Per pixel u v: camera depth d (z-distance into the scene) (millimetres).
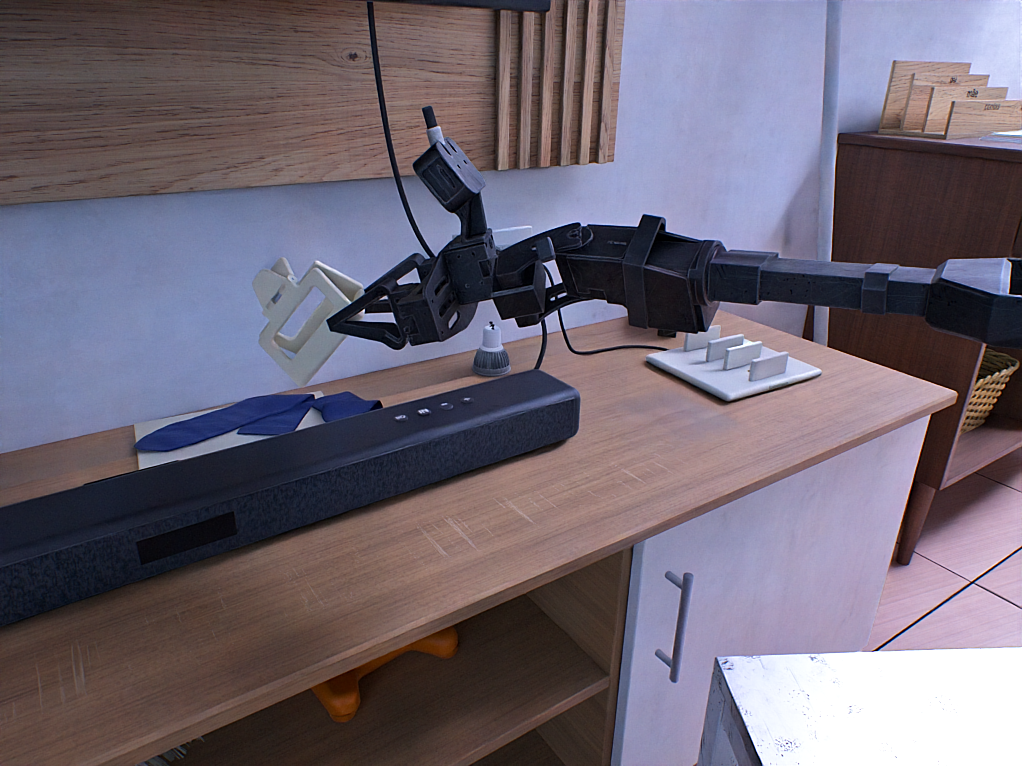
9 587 486
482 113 861
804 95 1219
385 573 564
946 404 895
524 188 969
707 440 774
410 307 525
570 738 845
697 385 894
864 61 1278
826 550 891
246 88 710
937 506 1613
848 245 1336
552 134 926
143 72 658
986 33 1464
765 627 869
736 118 1148
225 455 607
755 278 472
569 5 868
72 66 627
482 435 683
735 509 740
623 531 621
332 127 769
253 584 550
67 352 729
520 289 545
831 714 617
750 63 1124
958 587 1360
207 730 445
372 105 785
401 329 567
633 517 640
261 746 663
